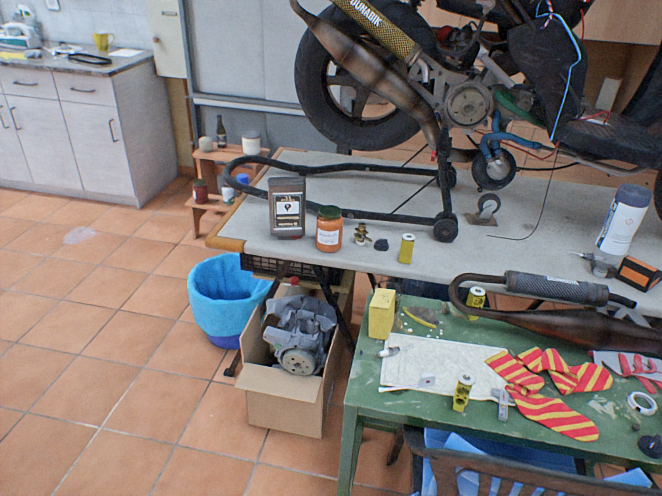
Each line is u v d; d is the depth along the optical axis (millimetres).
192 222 2805
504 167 1468
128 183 3019
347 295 1956
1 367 1986
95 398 1880
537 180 1987
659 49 1504
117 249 2740
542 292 1272
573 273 1433
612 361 1192
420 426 1063
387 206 1731
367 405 1066
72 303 2337
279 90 2688
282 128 2807
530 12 1254
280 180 1424
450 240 1531
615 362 1189
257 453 1717
